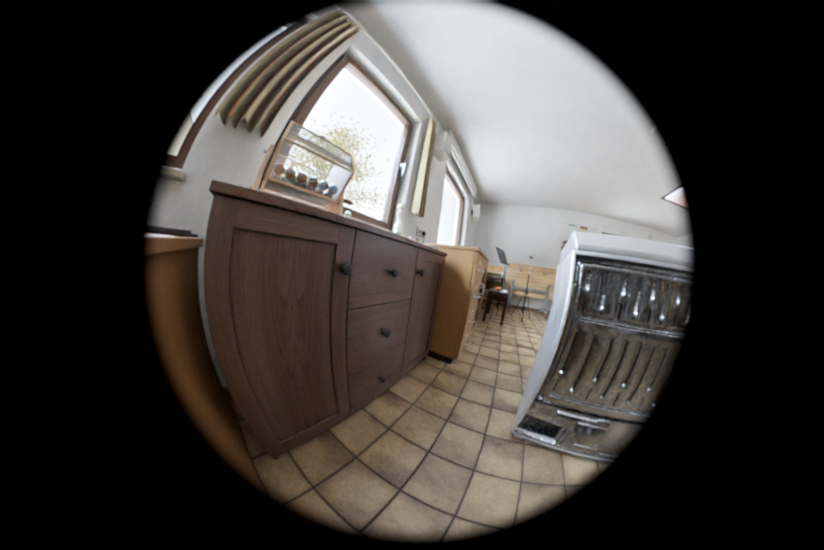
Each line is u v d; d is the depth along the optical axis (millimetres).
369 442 374
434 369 992
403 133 1202
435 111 1333
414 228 1416
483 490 169
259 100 182
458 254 1082
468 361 1123
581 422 217
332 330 396
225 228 149
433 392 751
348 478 195
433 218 1719
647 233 1303
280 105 291
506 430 439
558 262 2840
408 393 724
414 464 301
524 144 1483
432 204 1655
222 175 236
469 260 1040
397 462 303
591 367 276
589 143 887
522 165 1932
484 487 180
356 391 484
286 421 230
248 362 188
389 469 268
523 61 431
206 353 153
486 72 681
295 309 305
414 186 1315
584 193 1837
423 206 1311
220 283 149
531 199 2889
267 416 187
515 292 3118
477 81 811
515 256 3409
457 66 689
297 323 309
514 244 3429
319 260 355
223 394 162
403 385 787
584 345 317
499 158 1961
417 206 1232
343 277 418
